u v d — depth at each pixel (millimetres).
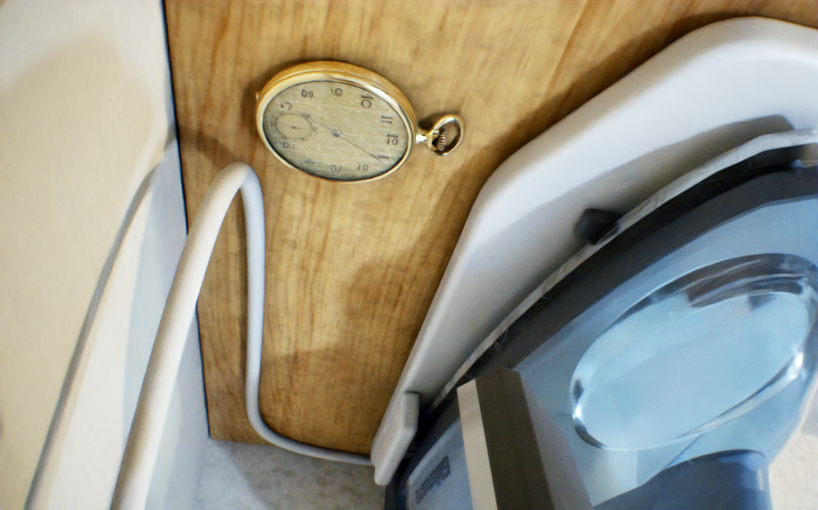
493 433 98
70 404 172
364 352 359
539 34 201
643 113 203
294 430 445
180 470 363
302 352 360
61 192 145
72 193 152
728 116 203
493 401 103
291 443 453
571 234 250
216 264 297
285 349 358
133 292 215
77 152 151
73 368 170
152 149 212
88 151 158
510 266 266
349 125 222
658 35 201
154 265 237
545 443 101
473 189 256
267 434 437
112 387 207
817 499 550
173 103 229
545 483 90
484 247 257
